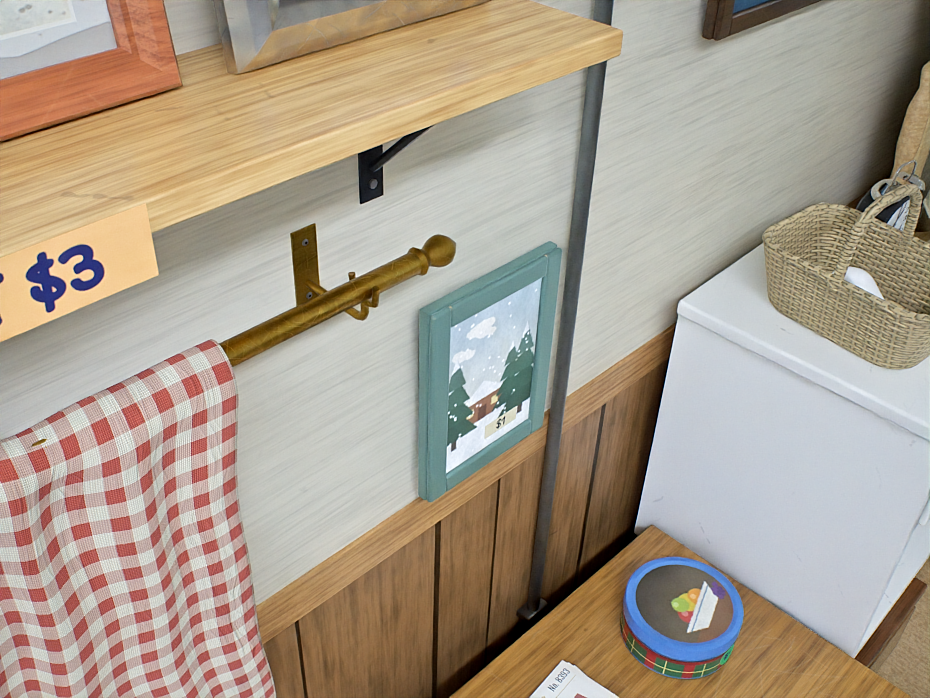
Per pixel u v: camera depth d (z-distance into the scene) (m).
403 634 1.164
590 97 0.911
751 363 1.182
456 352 0.923
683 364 1.264
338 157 0.522
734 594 1.236
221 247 0.697
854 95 1.423
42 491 0.567
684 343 1.247
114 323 0.659
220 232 0.690
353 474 0.942
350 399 0.886
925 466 1.064
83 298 0.446
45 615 0.599
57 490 0.584
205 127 0.513
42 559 0.581
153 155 0.485
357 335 0.852
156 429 0.603
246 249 0.715
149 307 0.675
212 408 0.631
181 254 0.674
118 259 0.450
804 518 1.224
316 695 1.082
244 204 0.694
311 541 0.943
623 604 1.241
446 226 0.871
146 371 0.607
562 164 0.957
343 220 0.774
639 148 1.048
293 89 0.557
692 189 1.181
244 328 0.750
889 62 1.468
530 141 0.903
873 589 1.190
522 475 1.197
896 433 1.074
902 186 1.090
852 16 1.294
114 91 0.521
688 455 1.328
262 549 0.893
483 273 0.945
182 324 0.703
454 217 0.874
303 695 1.062
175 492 0.650
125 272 0.456
